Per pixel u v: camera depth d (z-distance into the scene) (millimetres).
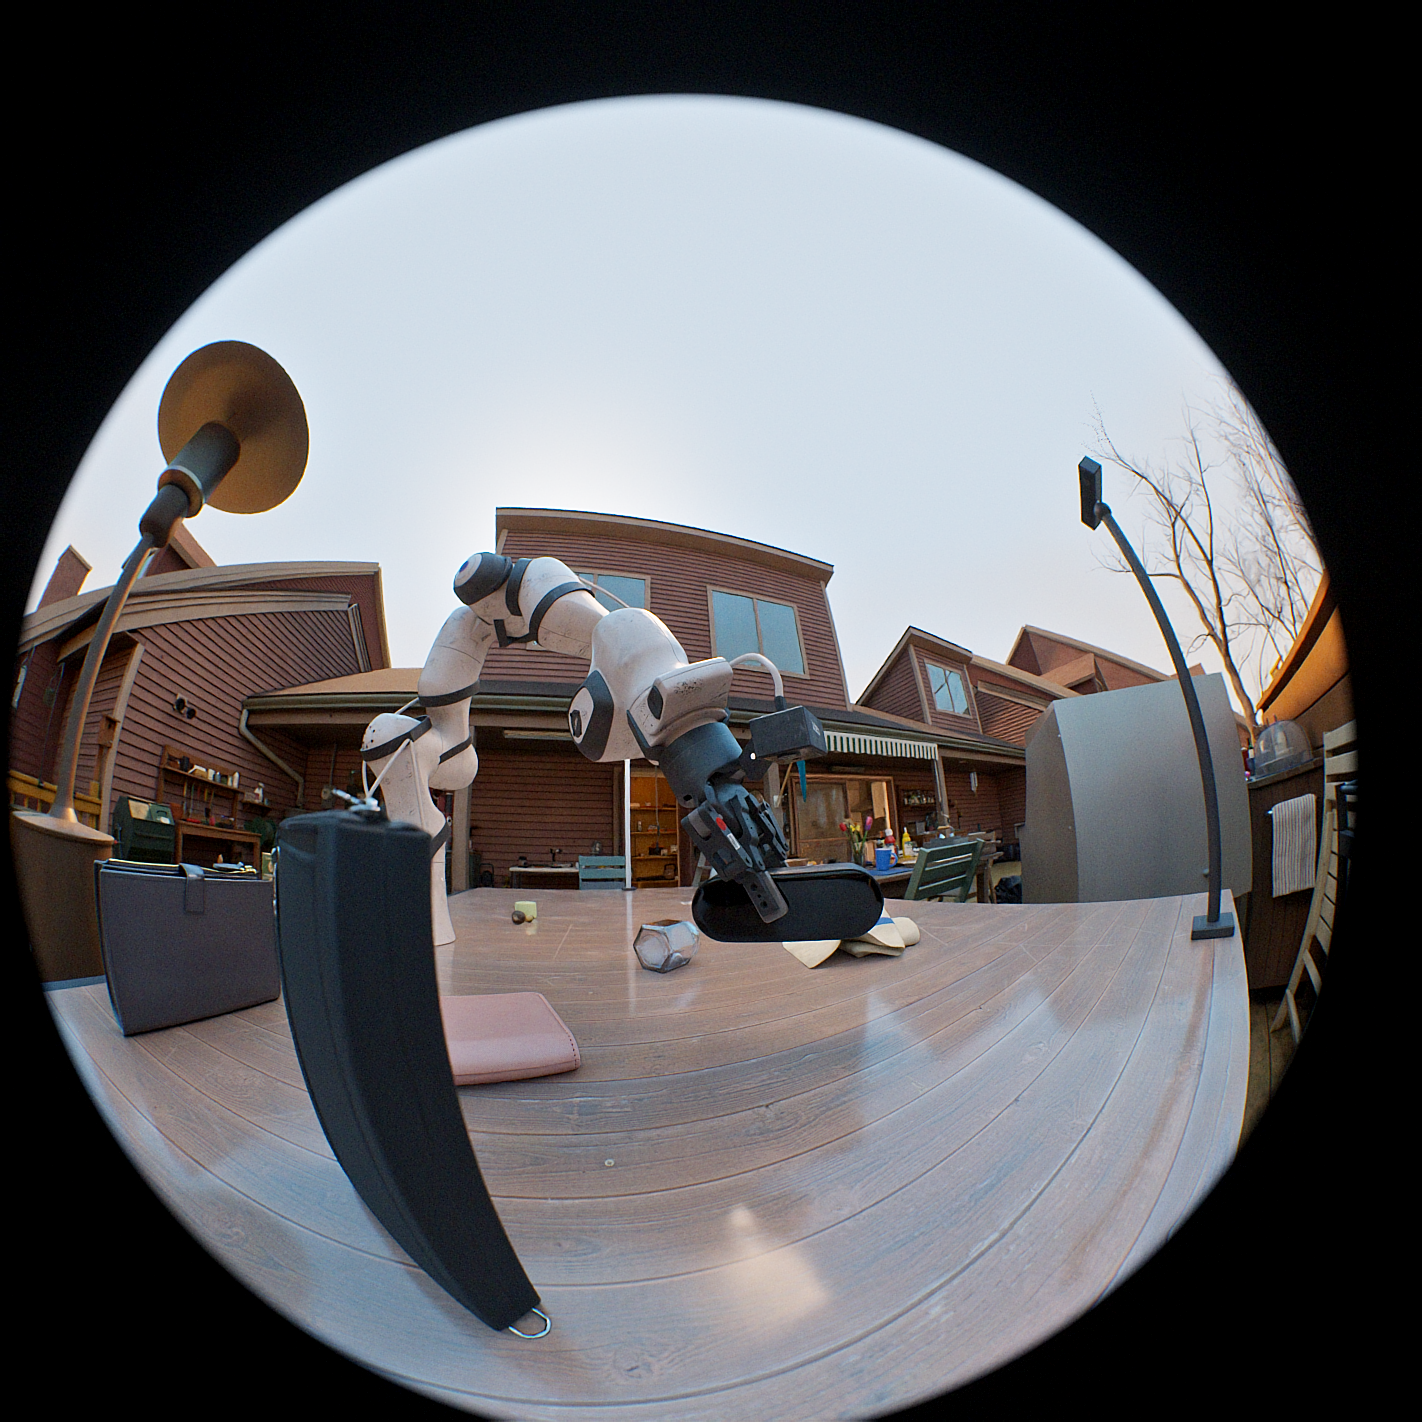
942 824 4929
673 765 330
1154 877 466
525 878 4571
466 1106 146
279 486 586
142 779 931
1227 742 297
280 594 2667
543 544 5326
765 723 289
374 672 5376
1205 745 130
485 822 4572
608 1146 133
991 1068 140
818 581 6853
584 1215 82
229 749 2227
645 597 5580
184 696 1445
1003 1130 85
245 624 2205
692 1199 96
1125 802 569
